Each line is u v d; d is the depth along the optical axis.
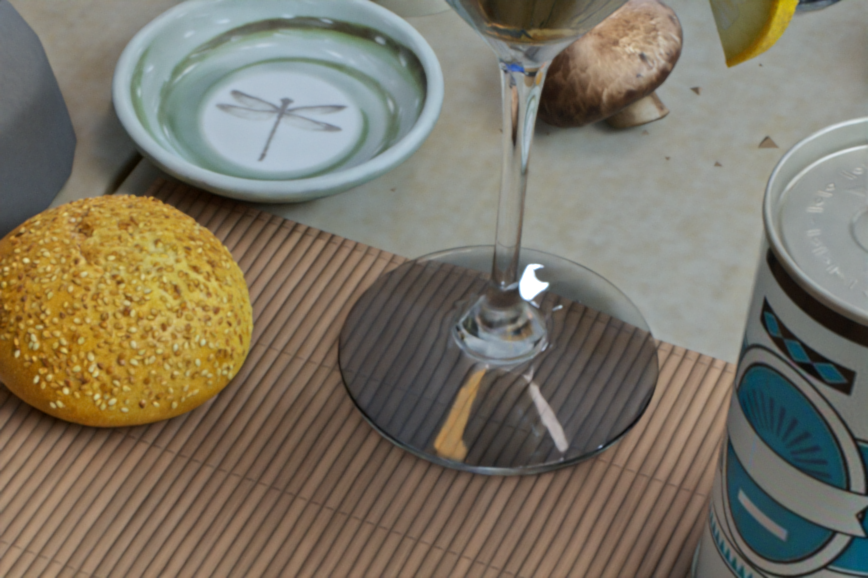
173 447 0.592
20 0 0.725
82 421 0.587
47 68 0.651
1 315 0.587
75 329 0.577
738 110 0.695
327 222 0.658
